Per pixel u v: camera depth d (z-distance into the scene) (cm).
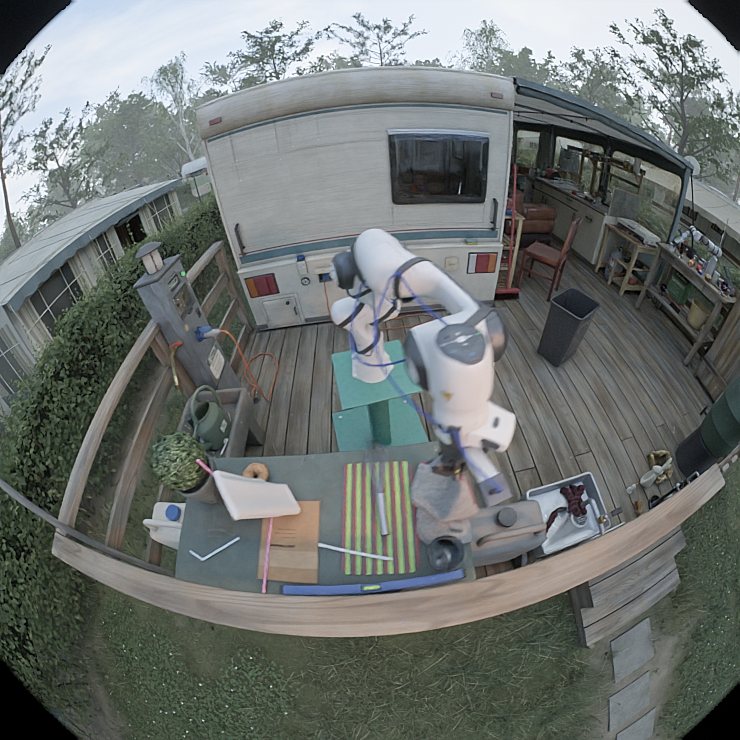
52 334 203.5
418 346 43.6
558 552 114.4
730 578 66.5
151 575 45.5
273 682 99.5
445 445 47.6
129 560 70.9
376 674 105.9
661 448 140.6
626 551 43.1
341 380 129.6
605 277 301.6
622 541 45.1
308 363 224.1
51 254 187.6
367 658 117.0
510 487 145.1
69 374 173.0
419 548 66.6
